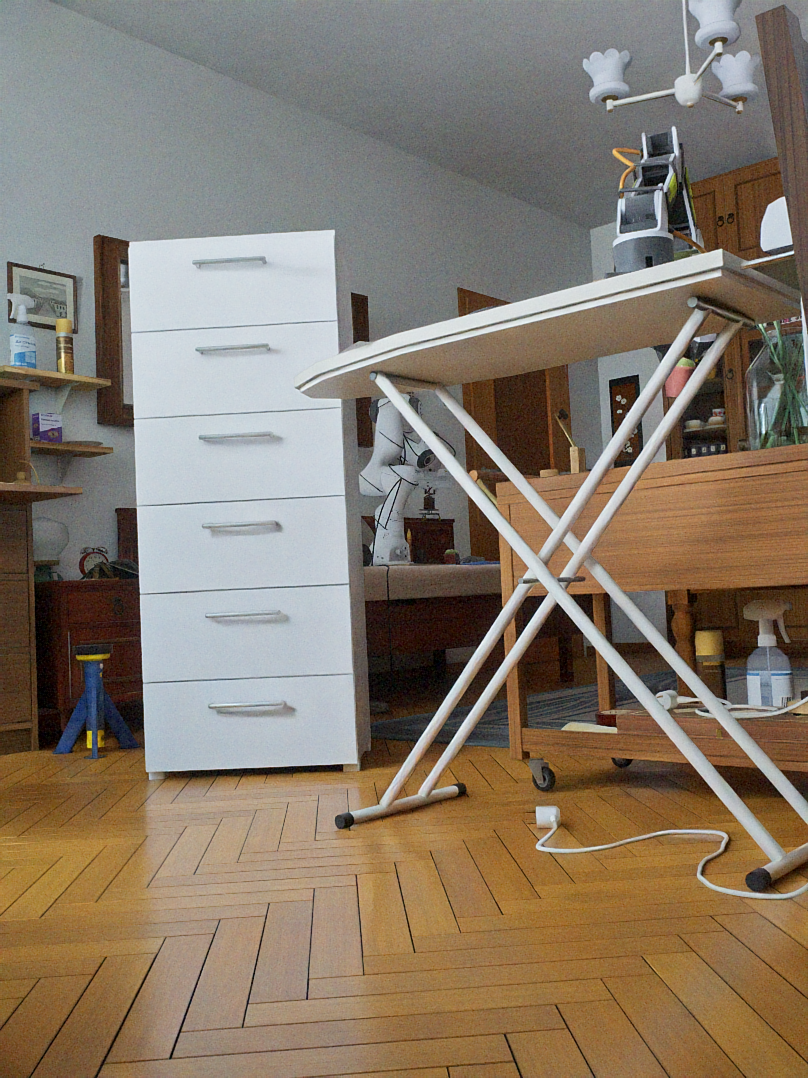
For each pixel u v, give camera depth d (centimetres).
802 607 531.2
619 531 203.0
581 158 553.5
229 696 252.0
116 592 343.6
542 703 375.4
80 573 380.3
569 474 210.0
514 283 598.1
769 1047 93.5
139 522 255.2
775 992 105.8
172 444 255.9
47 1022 107.1
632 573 201.1
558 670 530.5
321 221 485.7
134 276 258.6
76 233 389.3
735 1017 100.3
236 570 253.6
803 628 530.8
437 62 446.3
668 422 173.2
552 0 403.3
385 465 423.7
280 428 255.0
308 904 144.1
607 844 169.5
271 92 465.7
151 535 254.9
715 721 193.8
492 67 452.8
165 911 144.0
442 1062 93.6
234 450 255.2
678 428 586.1
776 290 158.7
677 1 408.2
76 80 394.1
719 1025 98.7
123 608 343.3
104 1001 112.1
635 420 165.1
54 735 354.9
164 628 253.5
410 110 489.3
